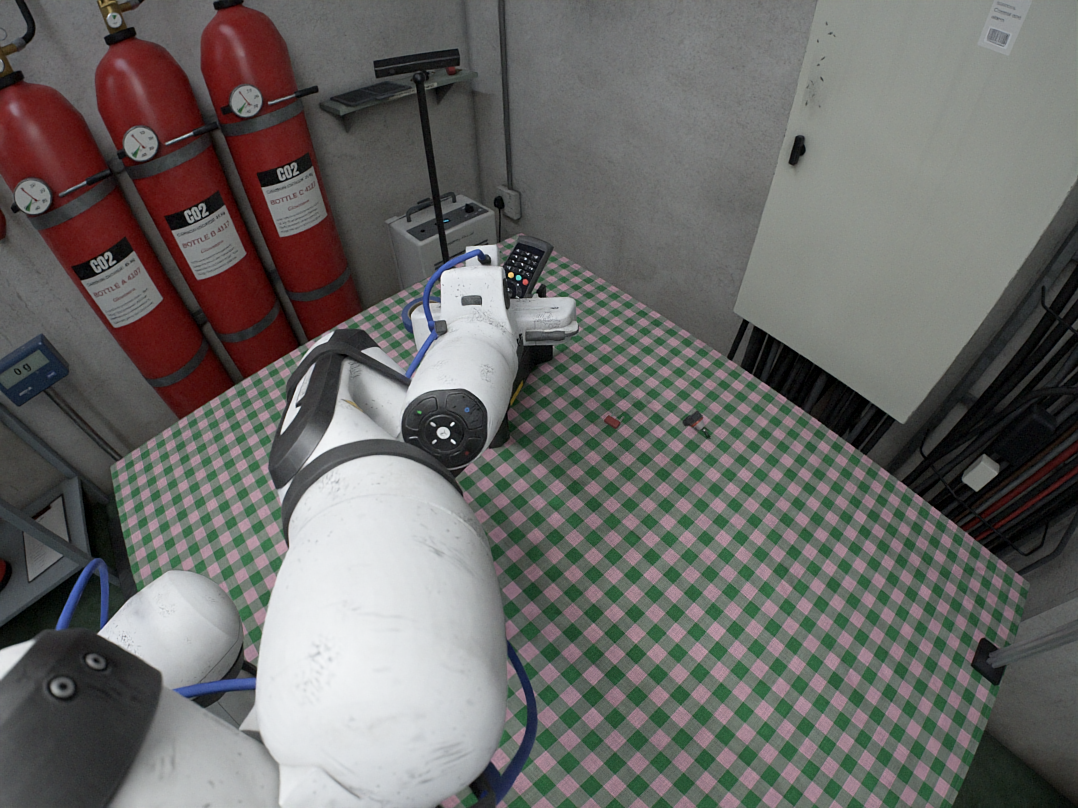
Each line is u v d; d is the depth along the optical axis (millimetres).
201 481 813
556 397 947
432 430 368
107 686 90
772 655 617
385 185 1866
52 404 1295
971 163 566
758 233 974
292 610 146
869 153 693
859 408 1074
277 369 1007
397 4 1401
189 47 1053
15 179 765
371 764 117
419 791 125
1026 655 487
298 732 117
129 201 1188
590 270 1959
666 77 1195
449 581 171
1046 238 689
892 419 982
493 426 382
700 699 584
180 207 1113
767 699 576
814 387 1126
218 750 107
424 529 193
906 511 757
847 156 728
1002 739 991
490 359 408
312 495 230
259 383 980
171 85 921
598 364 1004
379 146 1735
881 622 631
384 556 168
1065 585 749
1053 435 705
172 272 1427
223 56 974
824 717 549
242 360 1584
